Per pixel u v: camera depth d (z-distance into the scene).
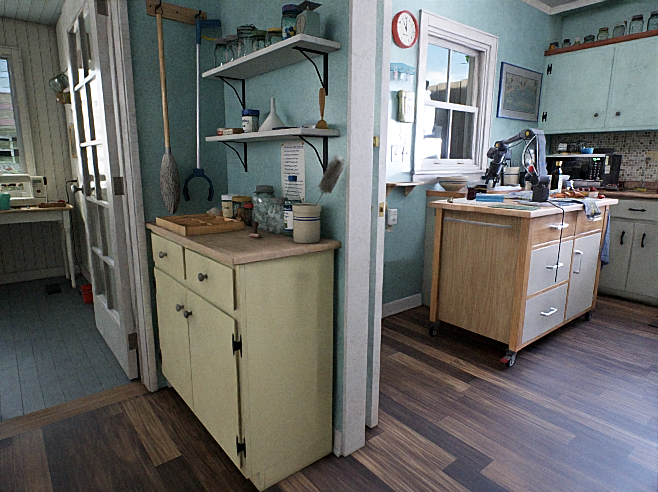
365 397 1.640
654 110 3.403
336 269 1.528
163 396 2.027
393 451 1.653
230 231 1.676
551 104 4.015
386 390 2.094
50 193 3.965
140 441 1.701
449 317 2.640
